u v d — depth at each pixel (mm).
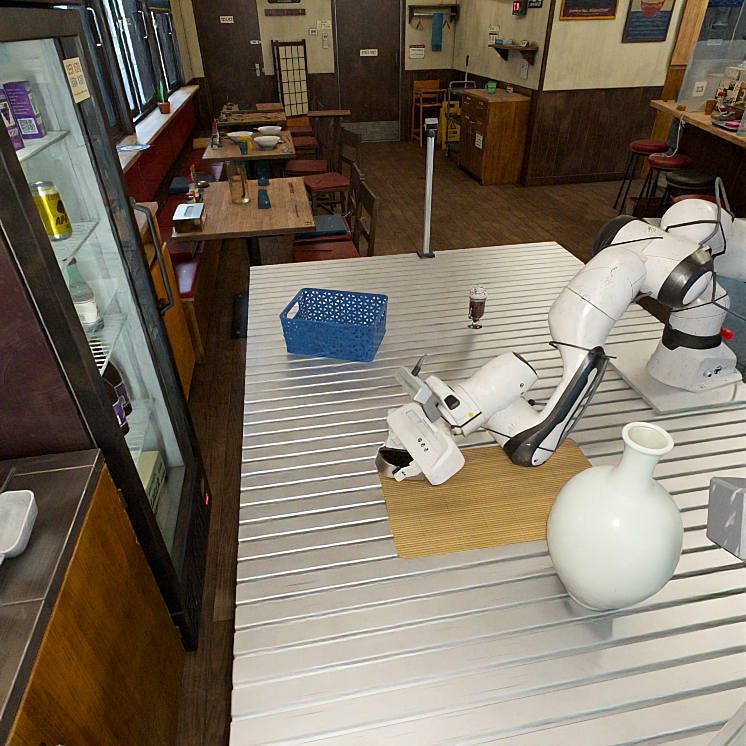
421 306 1716
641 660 766
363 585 886
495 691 734
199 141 5583
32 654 710
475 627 811
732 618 820
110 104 3333
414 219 4817
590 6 4798
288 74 6956
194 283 2705
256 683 760
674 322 1259
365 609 852
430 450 913
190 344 2648
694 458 1123
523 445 937
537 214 4876
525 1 5155
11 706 651
